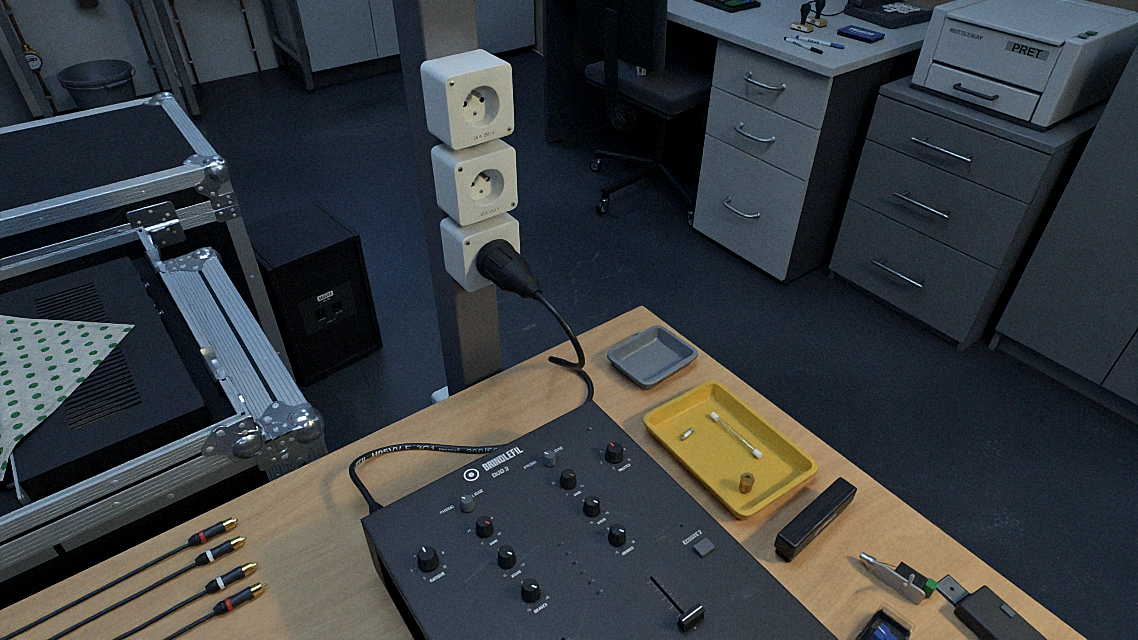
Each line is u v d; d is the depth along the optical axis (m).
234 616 0.653
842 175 2.206
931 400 1.944
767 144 2.160
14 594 0.807
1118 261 1.731
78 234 1.263
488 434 0.829
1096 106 1.869
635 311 1.012
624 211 2.728
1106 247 1.741
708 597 0.576
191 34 3.599
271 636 0.639
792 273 2.339
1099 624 1.447
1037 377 2.018
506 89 0.677
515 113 3.453
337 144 3.170
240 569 0.678
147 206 1.308
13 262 1.223
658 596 0.577
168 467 0.819
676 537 0.620
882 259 2.165
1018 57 1.717
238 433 0.851
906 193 2.015
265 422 0.933
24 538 0.752
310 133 3.258
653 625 0.557
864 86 2.022
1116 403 1.902
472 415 0.852
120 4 3.360
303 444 0.946
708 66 2.503
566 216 2.695
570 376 0.906
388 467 0.790
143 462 0.794
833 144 2.081
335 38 3.566
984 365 2.056
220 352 1.042
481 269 0.761
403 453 0.805
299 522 0.733
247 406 0.957
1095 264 1.775
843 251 2.287
